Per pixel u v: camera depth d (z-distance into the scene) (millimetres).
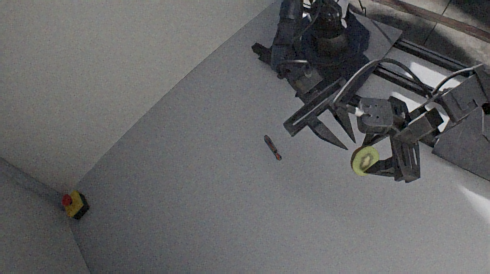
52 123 622
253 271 573
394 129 421
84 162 747
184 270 567
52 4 545
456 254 561
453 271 534
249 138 842
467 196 657
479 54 1999
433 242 590
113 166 782
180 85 1016
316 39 951
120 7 732
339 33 947
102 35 709
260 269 577
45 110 595
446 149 721
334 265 578
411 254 578
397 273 551
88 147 752
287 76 562
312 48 1017
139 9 791
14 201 442
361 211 668
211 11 1045
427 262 559
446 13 2343
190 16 973
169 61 961
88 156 758
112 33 736
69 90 655
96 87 736
